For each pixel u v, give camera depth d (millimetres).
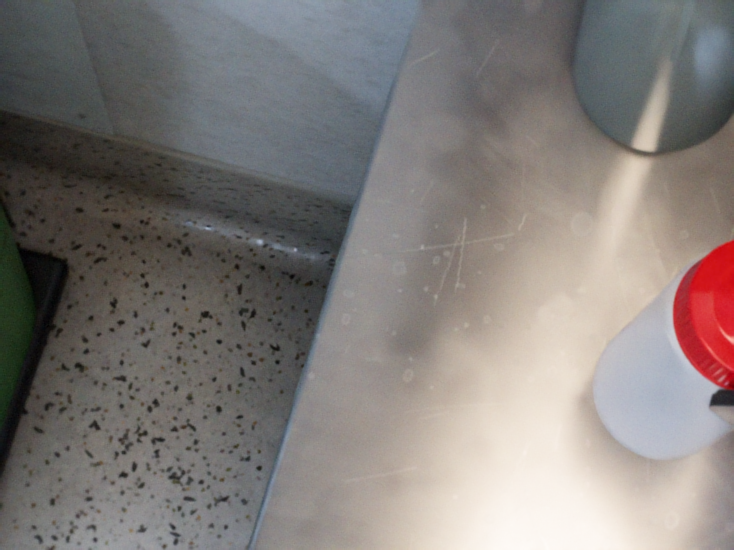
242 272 1845
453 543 864
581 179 916
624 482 873
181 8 1421
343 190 1693
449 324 894
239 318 1832
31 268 1813
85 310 1833
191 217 1850
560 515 868
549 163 918
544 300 898
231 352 1822
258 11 1388
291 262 1847
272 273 1845
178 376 1814
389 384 885
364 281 900
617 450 877
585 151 920
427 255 904
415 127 923
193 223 1852
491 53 935
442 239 906
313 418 880
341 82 1468
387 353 890
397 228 908
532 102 927
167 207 1849
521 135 922
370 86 1460
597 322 895
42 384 1811
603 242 907
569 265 903
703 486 872
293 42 1423
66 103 1670
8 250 1610
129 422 1801
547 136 922
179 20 1443
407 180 915
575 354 890
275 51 1448
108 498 1779
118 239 1854
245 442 1796
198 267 1847
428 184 915
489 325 894
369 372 887
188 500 1779
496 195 913
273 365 1818
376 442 877
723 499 871
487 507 869
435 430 879
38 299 1804
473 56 934
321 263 1844
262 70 1489
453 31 938
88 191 1859
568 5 943
